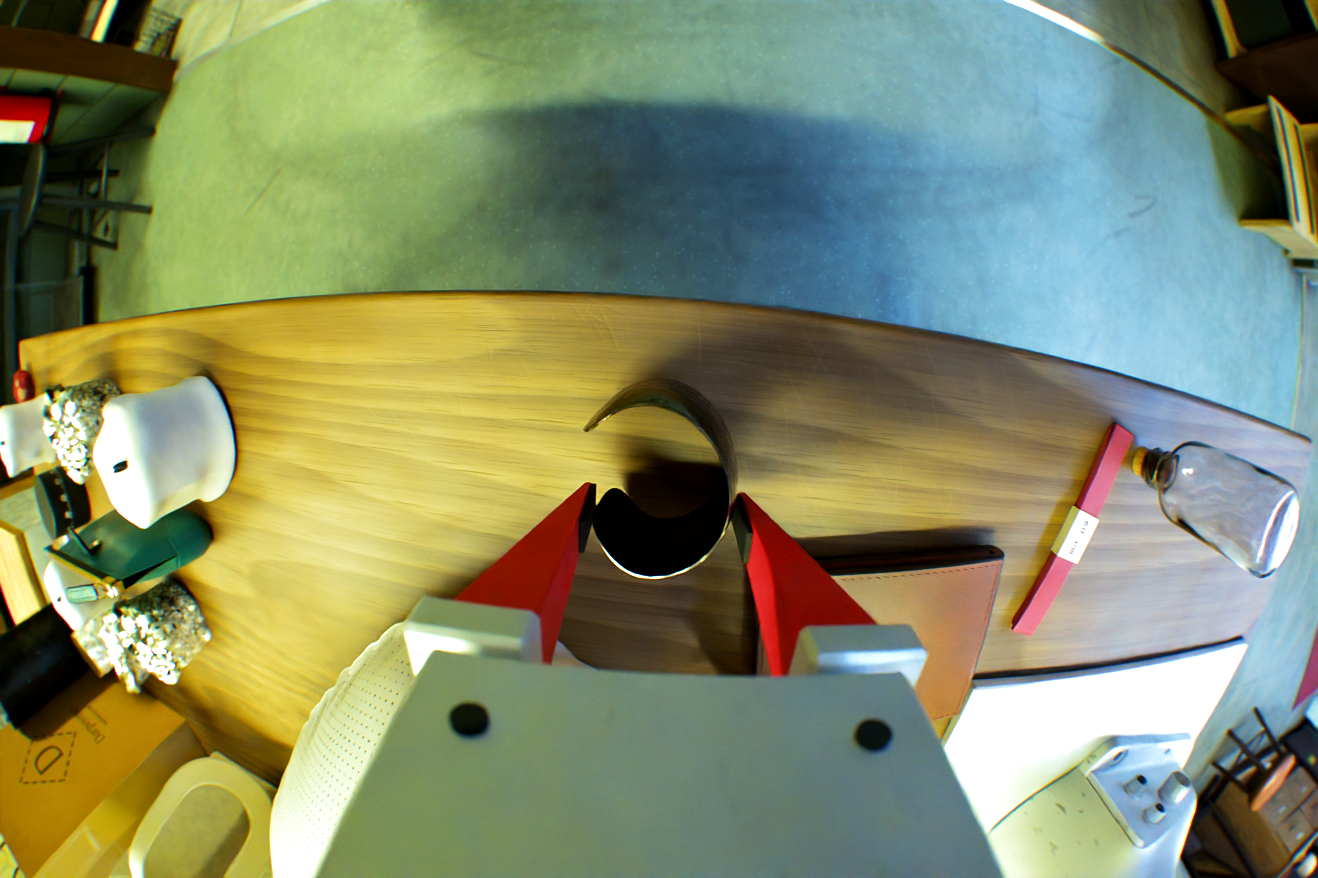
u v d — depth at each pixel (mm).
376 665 185
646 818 54
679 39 784
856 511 206
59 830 118
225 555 255
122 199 953
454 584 235
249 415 225
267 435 227
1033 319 850
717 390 199
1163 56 580
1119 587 202
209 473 213
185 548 221
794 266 885
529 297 197
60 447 198
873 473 201
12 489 703
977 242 828
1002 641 216
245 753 326
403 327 205
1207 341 777
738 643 227
